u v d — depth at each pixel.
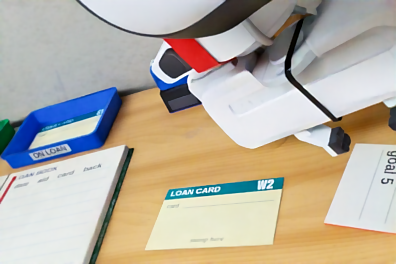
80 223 0.565
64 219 0.583
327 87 0.349
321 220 0.447
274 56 0.357
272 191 0.498
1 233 0.614
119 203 0.588
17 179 0.704
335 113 0.366
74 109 0.814
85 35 0.759
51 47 0.782
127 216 0.563
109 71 0.796
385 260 0.391
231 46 0.313
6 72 0.826
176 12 0.181
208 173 0.564
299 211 0.466
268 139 0.417
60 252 0.539
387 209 0.424
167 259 0.487
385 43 0.307
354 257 0.405
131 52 0.767
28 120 0.820
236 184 0.528
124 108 0.771
